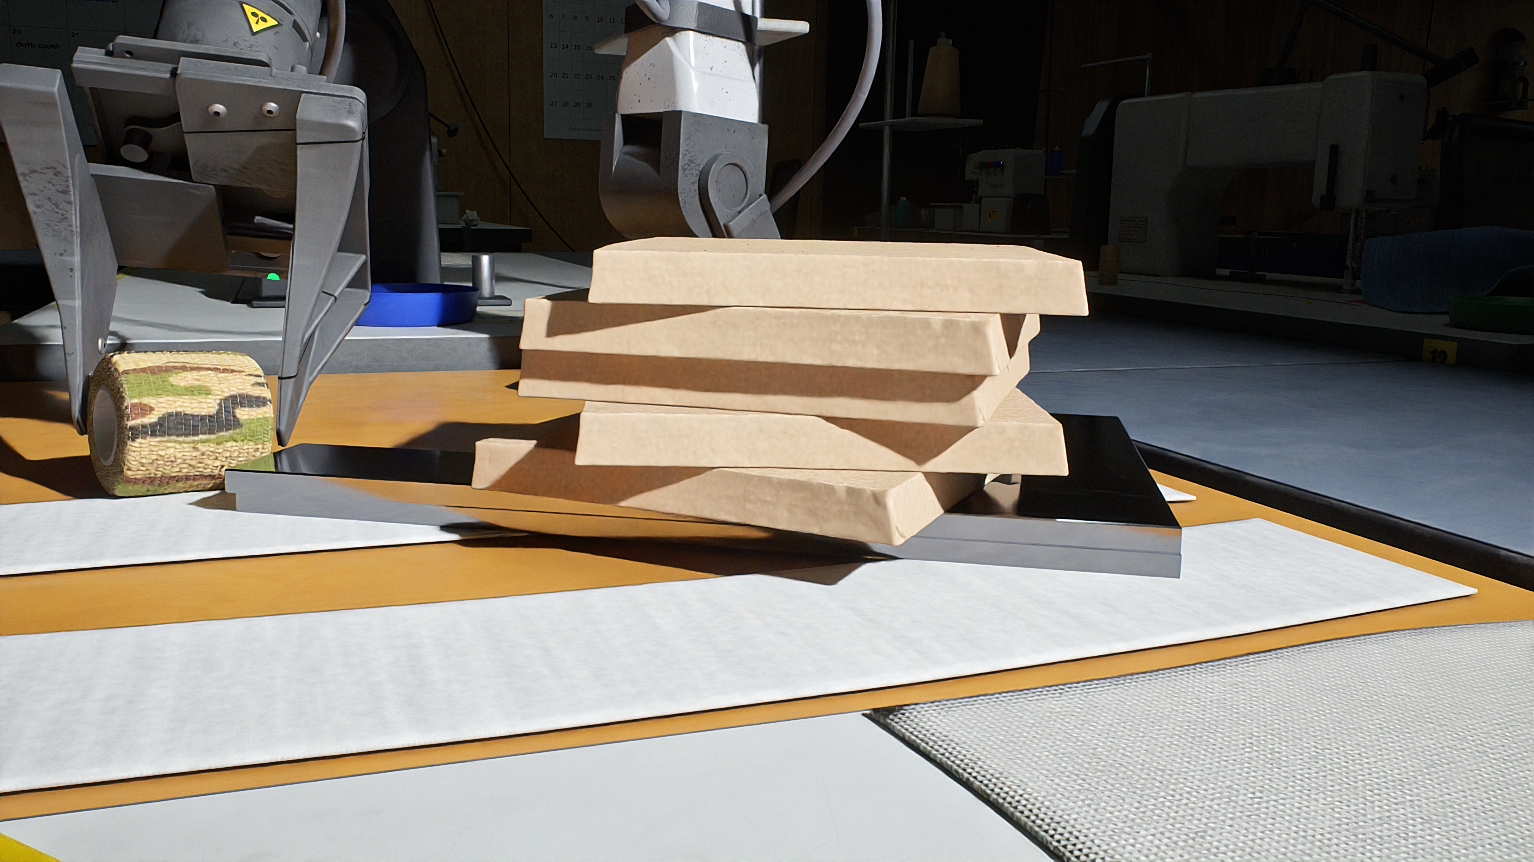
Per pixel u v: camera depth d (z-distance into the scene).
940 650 0.306
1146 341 1.056
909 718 0.217
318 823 0.180
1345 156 1.384
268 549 0.381
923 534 0.380
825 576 0.365
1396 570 0.383
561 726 0.259
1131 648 0.312
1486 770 0.202
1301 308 1.184
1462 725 0.219
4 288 1.833
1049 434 0.358
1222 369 0.880
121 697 0.268
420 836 0.177
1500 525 0.452
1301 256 5.418
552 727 0.259
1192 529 0.428
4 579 0.354
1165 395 0.751
